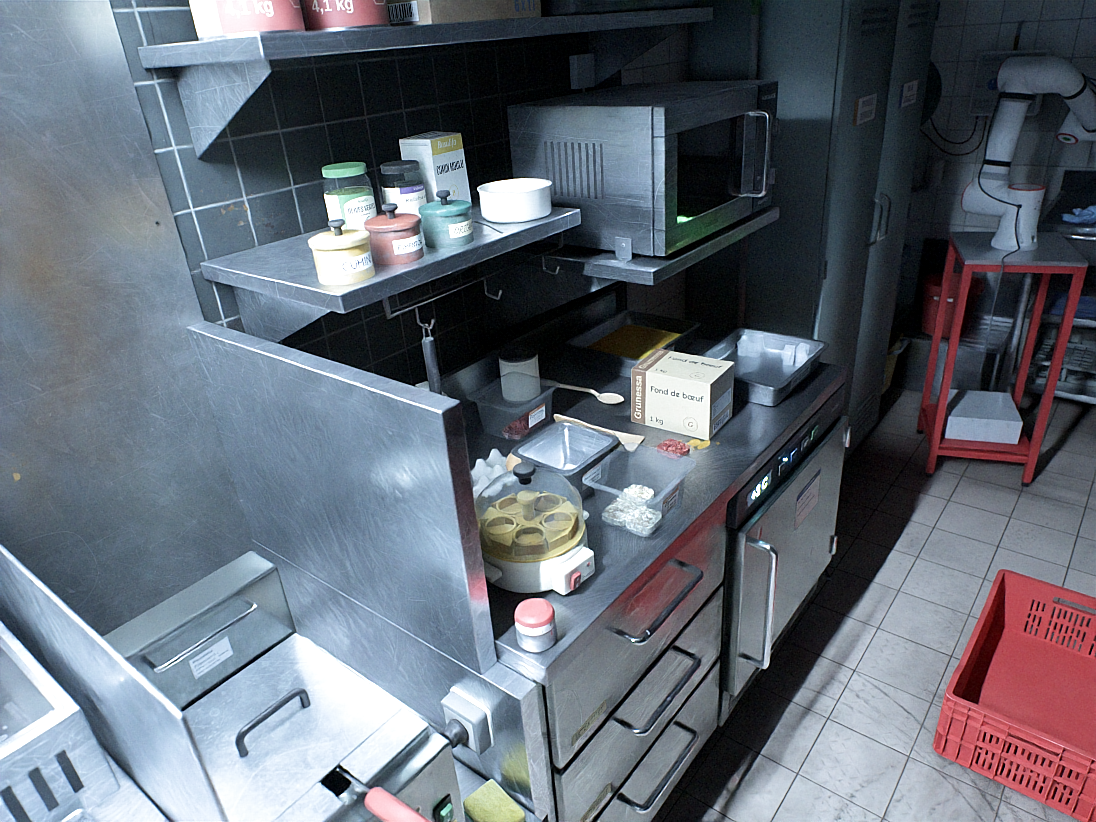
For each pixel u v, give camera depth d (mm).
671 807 1875
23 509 1192
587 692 1260
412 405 985
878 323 3047
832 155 2235
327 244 1103
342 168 1311
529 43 1829
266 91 1344
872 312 2940
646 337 2189
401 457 1053
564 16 1410
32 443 1179
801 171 2308
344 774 935
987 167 2760
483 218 1474
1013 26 3375
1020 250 2716
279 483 1342
